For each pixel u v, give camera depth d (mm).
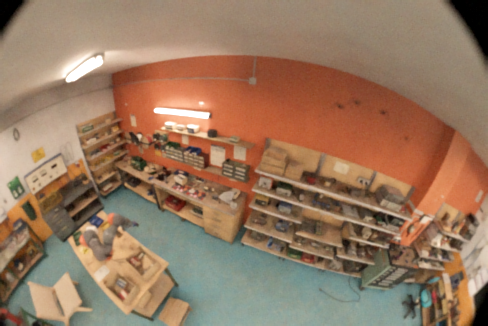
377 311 1523
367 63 731
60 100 1787
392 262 1478
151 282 1398
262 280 2302
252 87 1889
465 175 784
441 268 1179
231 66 1833
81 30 303
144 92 2600
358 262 2096
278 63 1605
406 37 204
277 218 2720
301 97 1716
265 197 2344
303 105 1756
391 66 546
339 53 780
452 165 848
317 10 337
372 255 1884
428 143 1126
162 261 1641
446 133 860
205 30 760
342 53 755
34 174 1519
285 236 2403
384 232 1735
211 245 2808
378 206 1557
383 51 426
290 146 2062
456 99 245
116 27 444
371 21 251
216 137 2362
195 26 673
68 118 2126
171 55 1687
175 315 1421
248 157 2450
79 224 2460
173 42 1014
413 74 442
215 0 371
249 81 1822
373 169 1712
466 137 517
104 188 3292
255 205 2373
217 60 1849
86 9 179
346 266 2152
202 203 2501
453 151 784
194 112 2375
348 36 462
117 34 543
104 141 3226
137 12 363
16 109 838
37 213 1698
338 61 1005
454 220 1068
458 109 301
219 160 2696
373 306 1633
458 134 653
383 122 1389
